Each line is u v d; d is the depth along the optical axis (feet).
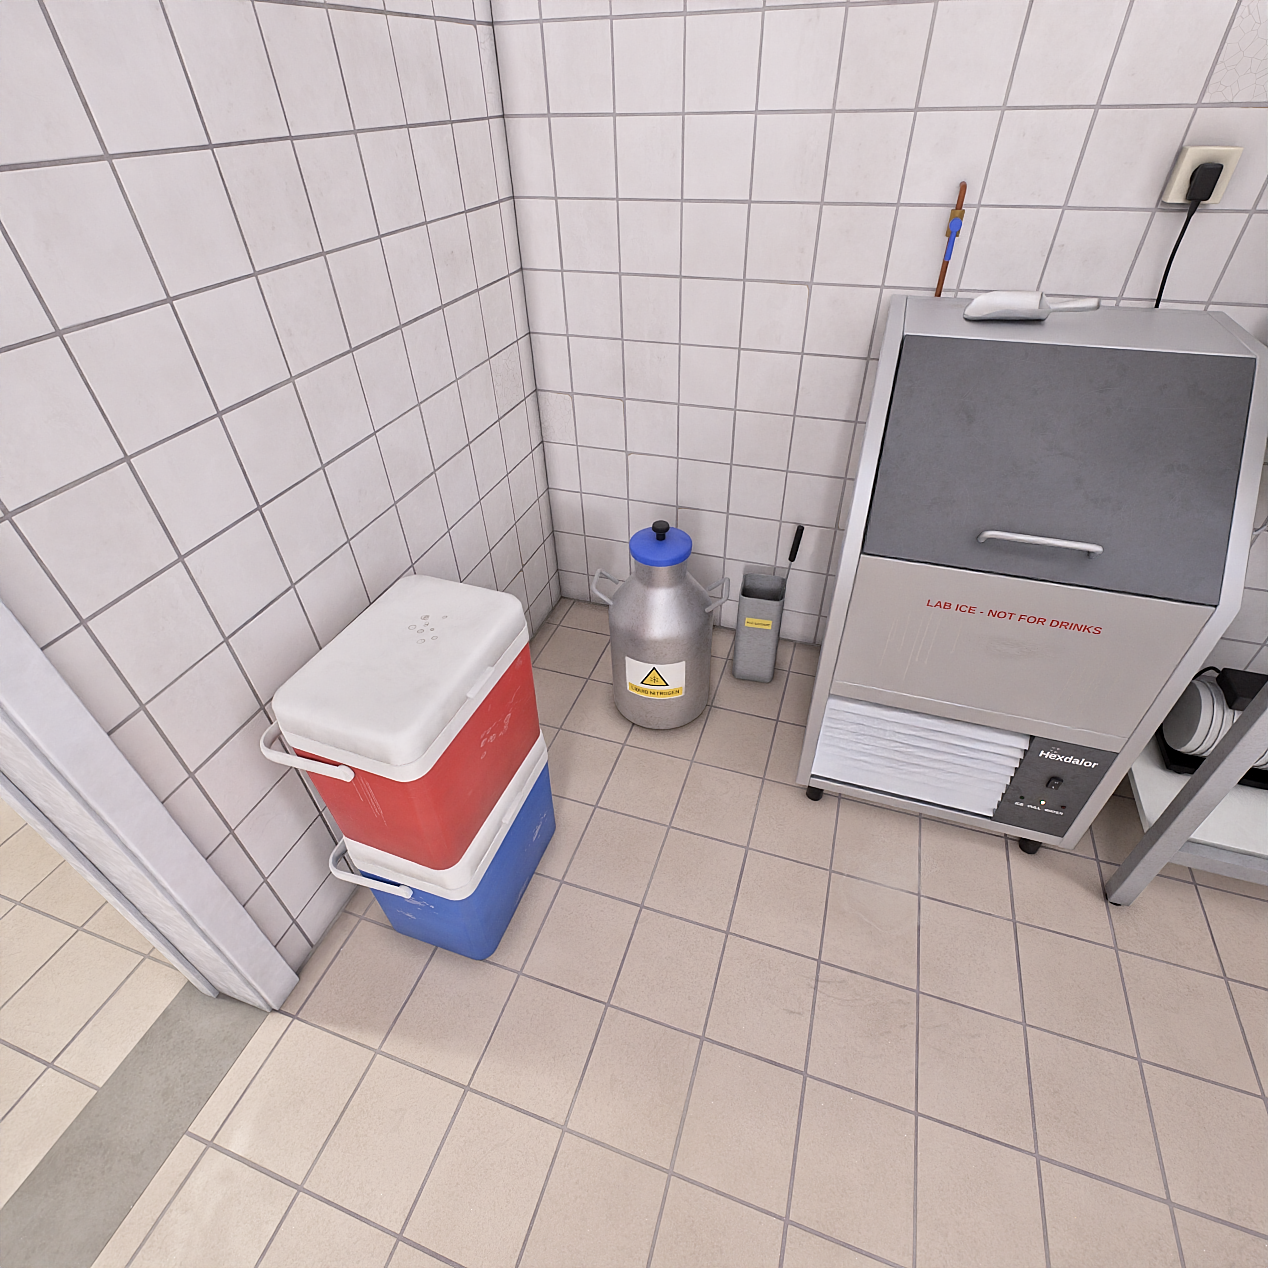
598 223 5.043
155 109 2.617
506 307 5.321
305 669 3.381
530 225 5.209
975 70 3.893
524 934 4.569
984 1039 4.009
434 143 4.171
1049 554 3.472
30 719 2.553
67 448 2.547
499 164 4.868
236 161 2.971
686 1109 3.775
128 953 4.529
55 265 2.402
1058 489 3.501
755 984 4.282
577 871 4.925
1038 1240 3.317
